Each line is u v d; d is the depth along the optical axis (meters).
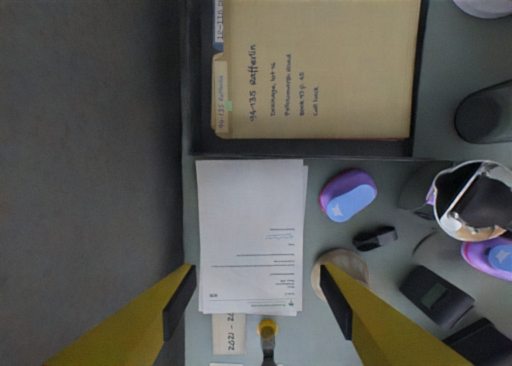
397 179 0.322
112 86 0.208
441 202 0.315
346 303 0.074
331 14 0.281
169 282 0.087
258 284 0.334
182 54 0.304
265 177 0.319
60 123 0.156
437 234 0.331
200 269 0.335
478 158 0.319
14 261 0.130
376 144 0.314
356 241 0.331
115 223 0.216
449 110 0.312
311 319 0.344
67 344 0.167
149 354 0.064
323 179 0.322
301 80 0.289
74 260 0.169
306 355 0.350
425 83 0.309
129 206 0.239
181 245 0.406
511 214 0.236
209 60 0.302
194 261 0.334
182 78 0.308
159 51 0.303
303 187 0.322
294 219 0.325
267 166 0.317
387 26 0.283
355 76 0.289
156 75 0.295
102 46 0.195
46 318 0.150
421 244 0.332
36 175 0.140
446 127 0.315
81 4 0.174
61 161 0.157
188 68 0.250
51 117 0.149
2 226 0.124
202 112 0.309
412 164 0.320
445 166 0.254
